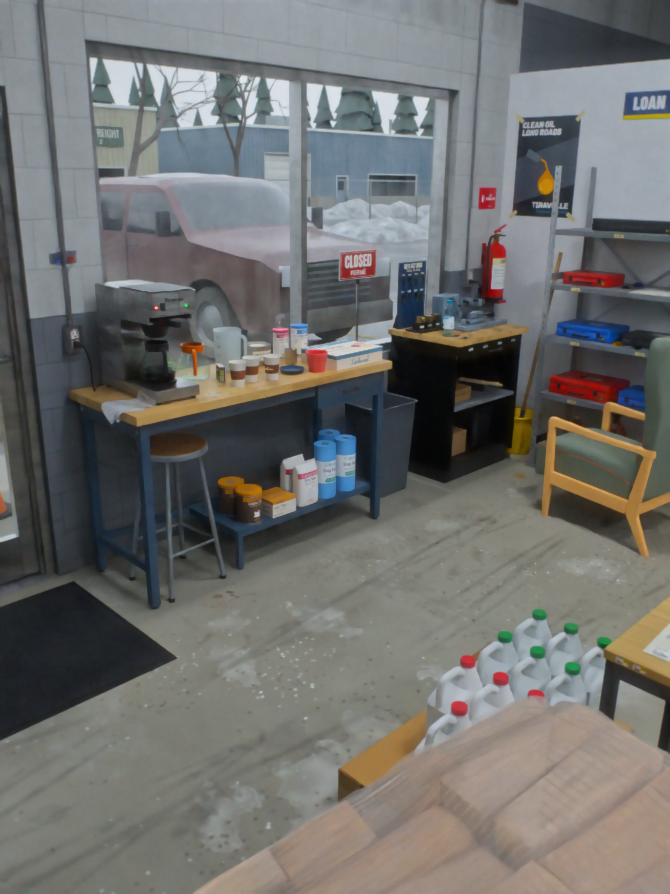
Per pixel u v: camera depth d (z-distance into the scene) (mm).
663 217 4644
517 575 3729
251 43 3725
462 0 4664
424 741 2090
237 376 3511
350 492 4188
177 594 3527
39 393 3401
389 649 3130
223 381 3606
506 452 5417
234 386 3535
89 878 2083
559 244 5161
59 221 3265
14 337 3322
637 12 6059
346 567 3790
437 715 2252
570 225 5076
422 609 3425
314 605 3449
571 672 2266
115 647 3108
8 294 3261
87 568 3752
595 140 4836
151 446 3422
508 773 1113
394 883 984
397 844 1032
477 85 4913
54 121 3171
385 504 4533
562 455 4243
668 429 3749
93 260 3430
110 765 2491
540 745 1173
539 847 993
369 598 3511
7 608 3379
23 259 3218
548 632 2564
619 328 4729
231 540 4061
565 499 4630
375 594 3546
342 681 2926
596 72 4739
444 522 4301
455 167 4983
